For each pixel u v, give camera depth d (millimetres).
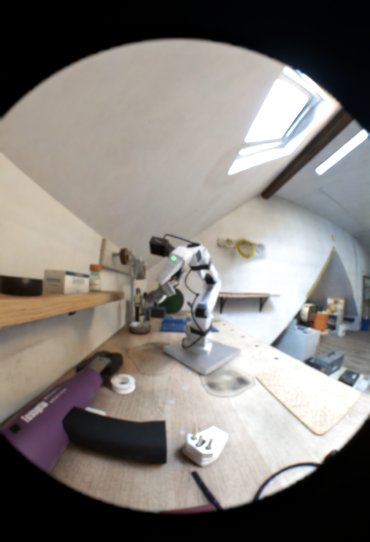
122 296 384
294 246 1542
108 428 85
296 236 1559
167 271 255
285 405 141
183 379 277
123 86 73
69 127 92
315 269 1546
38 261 173
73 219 261
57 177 153
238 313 1425
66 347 240
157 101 125
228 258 1465
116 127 143
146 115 147
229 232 1490
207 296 448
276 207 1572
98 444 64
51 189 163
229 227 1495
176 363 354
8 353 89
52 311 120
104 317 466
